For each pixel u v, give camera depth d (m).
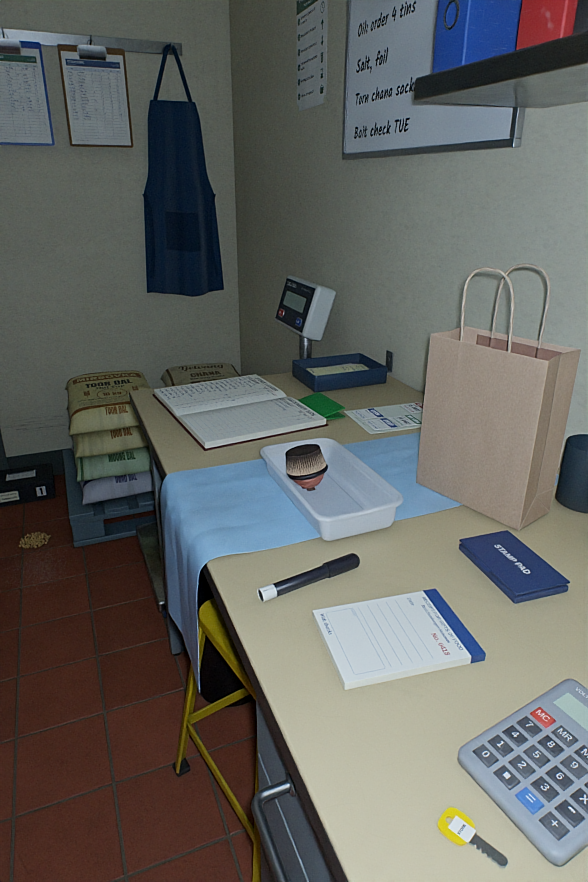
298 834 0.588
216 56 2.249
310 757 0.487
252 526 0.811
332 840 0.426
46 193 2.205
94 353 2.484
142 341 2.540
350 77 1.446
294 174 1.870
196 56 2.225
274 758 0.636
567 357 0.744
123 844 1.156
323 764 0.481
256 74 2.048
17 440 2.496
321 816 0.442
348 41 1.426
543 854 0.413
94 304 2.412
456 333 0.868
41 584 1.901
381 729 0.512
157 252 2.392
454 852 0.418
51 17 2.020
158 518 1.434
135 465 2.121
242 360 2.710
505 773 0.457
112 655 1.616
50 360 2.428
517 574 0.690
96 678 1.541
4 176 2.137
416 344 1.367
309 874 0.571
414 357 1.383
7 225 2.196
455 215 1.173
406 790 0.460
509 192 1.030
